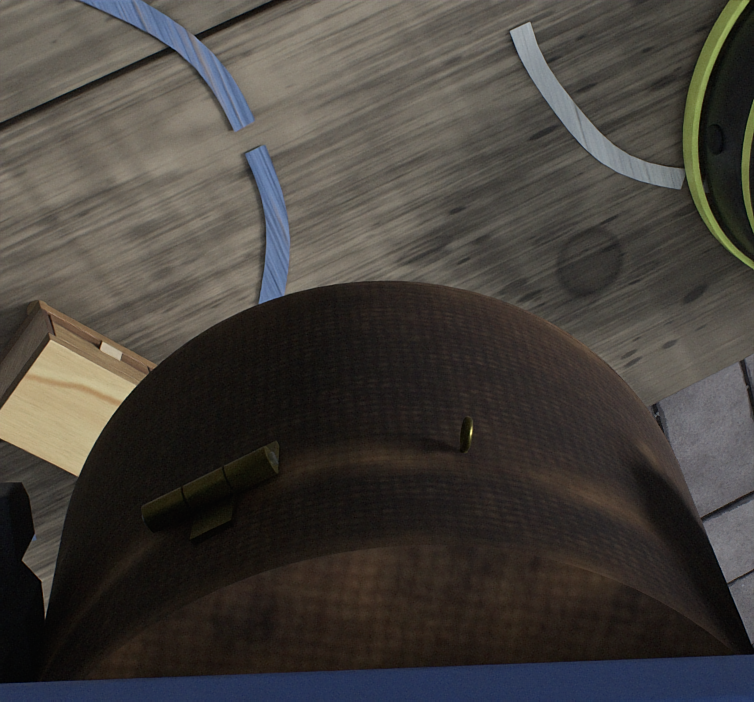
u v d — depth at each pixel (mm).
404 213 453
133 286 435
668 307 500
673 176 478
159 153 420
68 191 417
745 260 488
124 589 104
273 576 94
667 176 477
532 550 95
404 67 433
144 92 412
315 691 72
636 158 470
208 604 94
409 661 96
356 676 74
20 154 408
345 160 440
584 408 128
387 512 99
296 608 95
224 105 420
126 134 415
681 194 483
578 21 445
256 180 432
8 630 120
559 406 125
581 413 126
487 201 461
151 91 412
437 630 96
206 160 426
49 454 411
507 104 449
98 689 73
